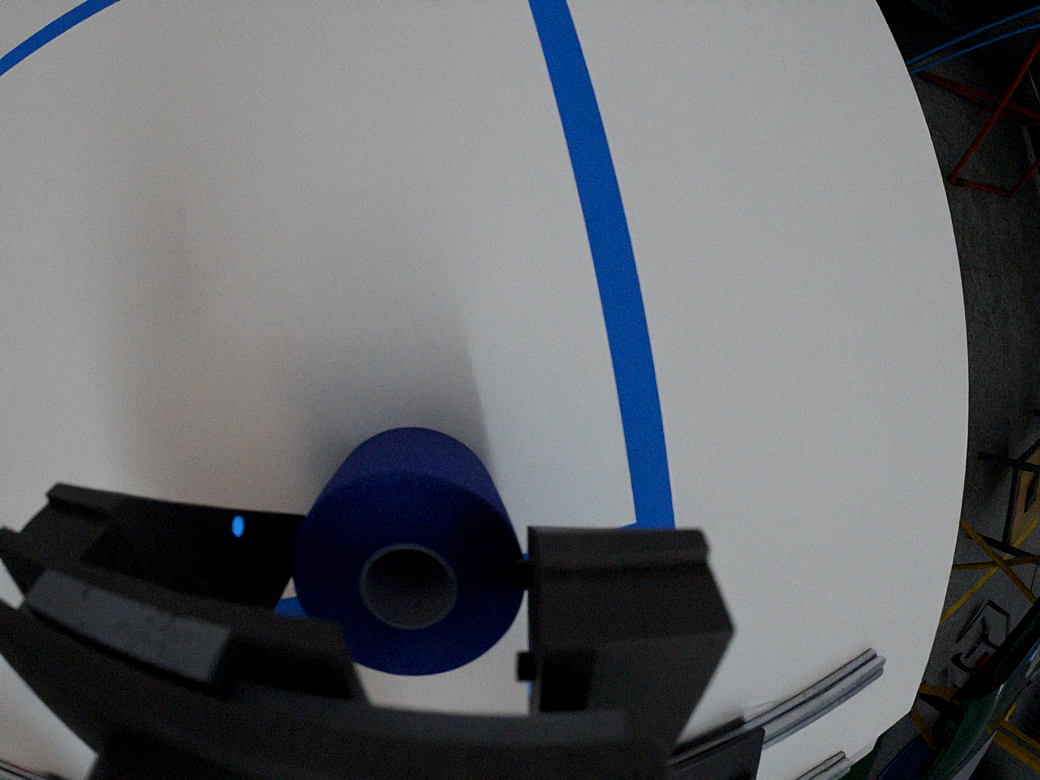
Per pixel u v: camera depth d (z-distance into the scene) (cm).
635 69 20.0
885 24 22.8
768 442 23.2
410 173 18.9
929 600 28.8
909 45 92.3
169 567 8.0
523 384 20.6
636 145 20.4
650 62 20.1
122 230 16.6
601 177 20.3
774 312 22.5
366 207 18.7
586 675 5.5
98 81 14.9
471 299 19.9
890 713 30.5
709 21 20.4
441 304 19.7
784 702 26.3
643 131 20.4
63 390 16.6
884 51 22.9
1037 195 153.6
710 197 21.3
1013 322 149.2
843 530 25.1
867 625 27.0
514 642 21.8
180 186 17.0
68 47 13.8
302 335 18.8
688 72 20.5
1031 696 278.6
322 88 17.7
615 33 19.6
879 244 23.6
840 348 23.6
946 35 76.0
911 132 23.8
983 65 137.9
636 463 21.9
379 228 18.9
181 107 16.4
